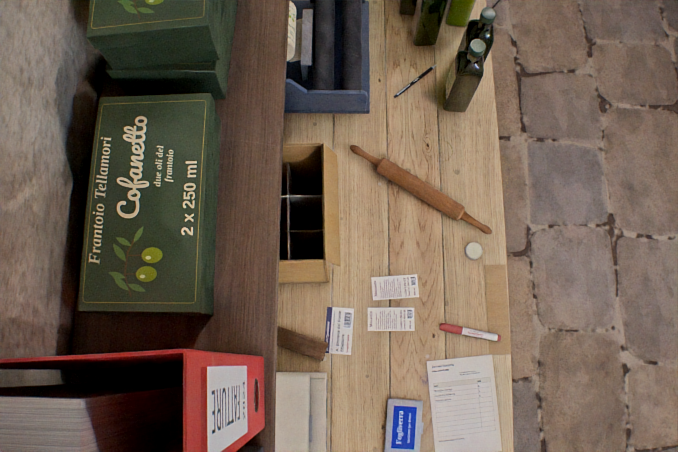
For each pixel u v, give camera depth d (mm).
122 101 599
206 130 593
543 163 2227
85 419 307
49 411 302
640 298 2105
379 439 1167
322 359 1180
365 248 1262
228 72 685
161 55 589
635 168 2231
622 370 2040
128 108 597
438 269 1254
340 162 1308
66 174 605
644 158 2243
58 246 588
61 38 579
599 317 2085
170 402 476
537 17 2387
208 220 594
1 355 473
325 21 1274
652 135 2270
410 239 1269
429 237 1271
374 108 1342
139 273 556
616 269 2134
